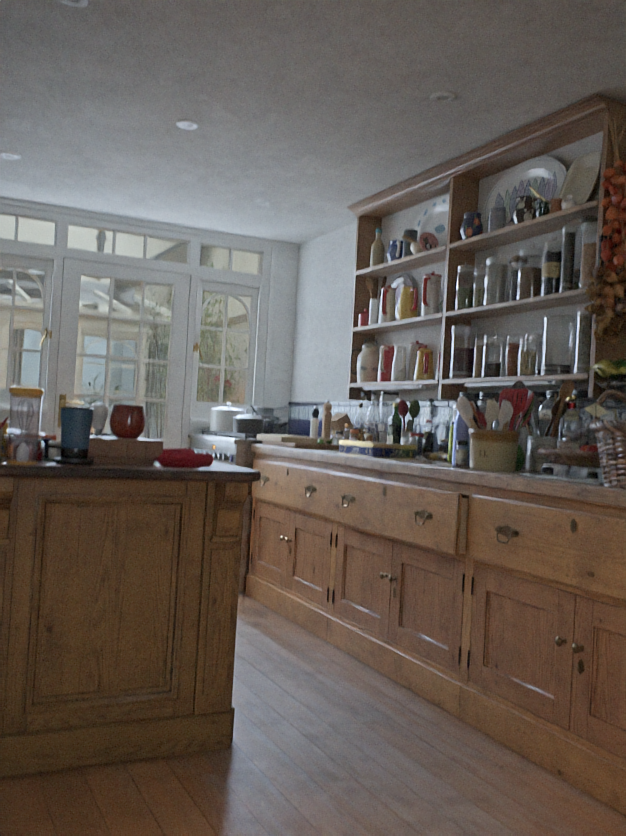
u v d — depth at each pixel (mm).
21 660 2324
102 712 2423
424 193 4365
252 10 2628
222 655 2559
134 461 2537
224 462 5011
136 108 3519
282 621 4253
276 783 2345
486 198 4027
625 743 2301
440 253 4139
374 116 3453
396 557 3415
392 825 2138
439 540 3054
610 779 2326
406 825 2143
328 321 5503
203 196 4840
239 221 5394
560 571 2530
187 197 4883
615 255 3096
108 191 4855
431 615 3185
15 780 2277
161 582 2505
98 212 5376
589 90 3085
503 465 3030
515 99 3201
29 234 11210
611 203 3077
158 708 2494
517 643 2735
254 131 3711
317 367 5614
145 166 4326
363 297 4887
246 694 3089
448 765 2541
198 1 2592
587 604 2453
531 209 3552
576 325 3428
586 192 3367
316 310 5679
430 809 2241
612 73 2934
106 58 3045
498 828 2157
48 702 2359
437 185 4212
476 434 3062
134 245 11818
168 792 2252
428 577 3217
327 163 4102
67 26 2813
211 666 2544
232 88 3248
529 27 2638
